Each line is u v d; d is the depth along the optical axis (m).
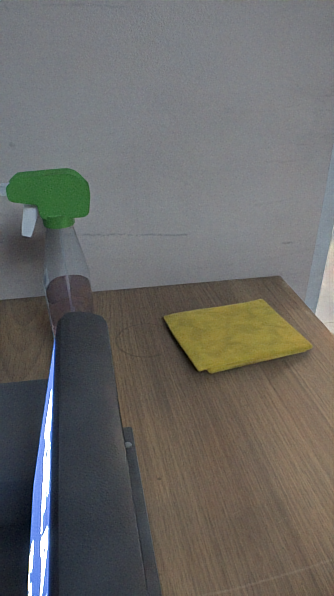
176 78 0.564
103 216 0.649
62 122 0.568
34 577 0.159
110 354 0.181
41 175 0.479
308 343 0.562
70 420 0.143
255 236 0.714
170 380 0.520
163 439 0.441
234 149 0.629
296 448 0.430
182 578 0.320
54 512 0.116
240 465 0.413
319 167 0.668
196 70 0.563
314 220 0.717
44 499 0.147
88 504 0.117
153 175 0.629
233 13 0.533
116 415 0.150
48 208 0.484
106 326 0.199
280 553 0.336
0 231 0.632
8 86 0.533
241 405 0.483
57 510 0.115
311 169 0.667
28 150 0.579
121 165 0.613
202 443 0.436
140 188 0.636
